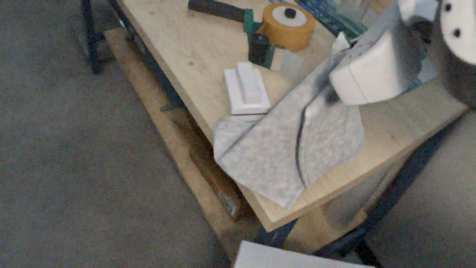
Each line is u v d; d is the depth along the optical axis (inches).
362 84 12.86
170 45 30.80
